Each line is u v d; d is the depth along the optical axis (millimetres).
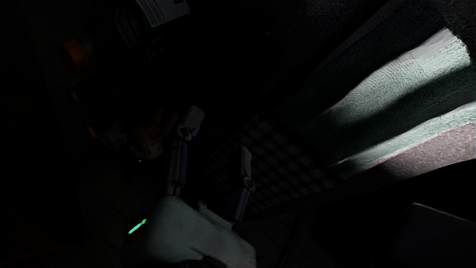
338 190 461
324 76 298
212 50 257
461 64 194
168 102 570
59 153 606
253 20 326
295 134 428
